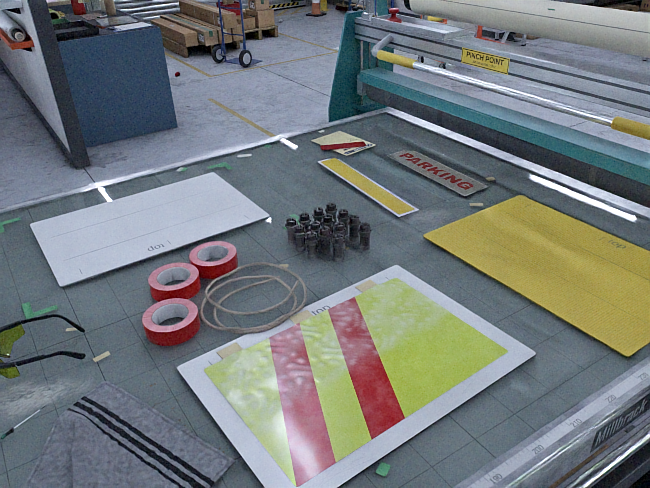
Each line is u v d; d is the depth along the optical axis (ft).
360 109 8.007
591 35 5.149
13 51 18.395
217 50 22.668
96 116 15.338
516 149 5.903
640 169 4.804
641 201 4.951
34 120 17.716
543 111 16.599
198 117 17.348
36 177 13.977
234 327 4.092
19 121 17.690
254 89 19.639
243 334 4.147
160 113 16.250
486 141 6.239
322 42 25.437
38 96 16.420
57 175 14.031
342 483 3.018
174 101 18.825
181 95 19.373
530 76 5.534
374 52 6.902
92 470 3.081
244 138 15.685
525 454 3.139
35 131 16.844
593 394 3.489
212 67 22.427
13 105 19.148
